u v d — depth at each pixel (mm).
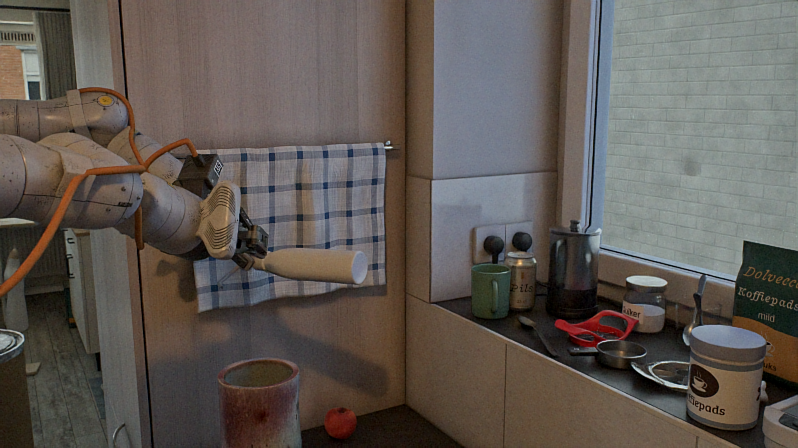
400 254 1529
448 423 1446
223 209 773
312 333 1448
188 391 1331
